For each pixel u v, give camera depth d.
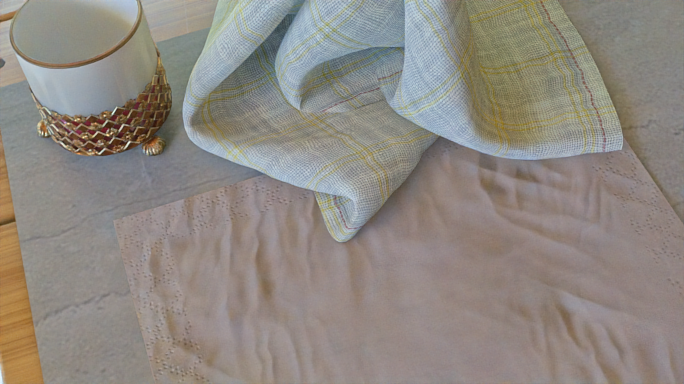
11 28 0.435
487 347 0.395
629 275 0.409
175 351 0.404
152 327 0.412
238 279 0.423
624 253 0.415
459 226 0.430
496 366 0.390
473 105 0.434
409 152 0.440
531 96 0.467
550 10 0.503
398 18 0.444
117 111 0.443
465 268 0.417
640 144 0.450
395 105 0.449
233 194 0.450
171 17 0.528
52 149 0.475
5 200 0.463
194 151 0.468
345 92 0.475
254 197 0.448
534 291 0.408
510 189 0.439
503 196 0.437
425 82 0.424
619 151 0.447
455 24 0.418
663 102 0.463
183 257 0.431
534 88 0.470
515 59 0.483
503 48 0.489
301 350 0.400
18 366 0.411
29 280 0.432
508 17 0.502
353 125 0.456
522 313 0.402
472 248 0.423
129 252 0.435
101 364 0.405
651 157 0.445
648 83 0.471
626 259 0.414
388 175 0.431
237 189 0.451
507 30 0.497
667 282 0.406
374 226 0.433
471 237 0.426
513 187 0.440
